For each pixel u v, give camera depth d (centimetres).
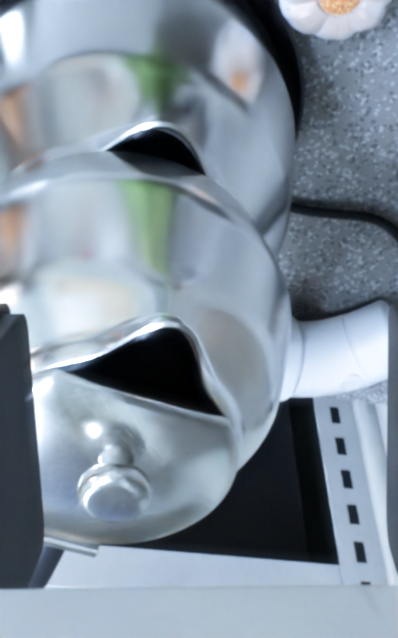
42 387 33.0
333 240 64.1
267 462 98.1
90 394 33.3
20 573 11.2
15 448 11.1
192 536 90.2
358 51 56.0
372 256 65.0
